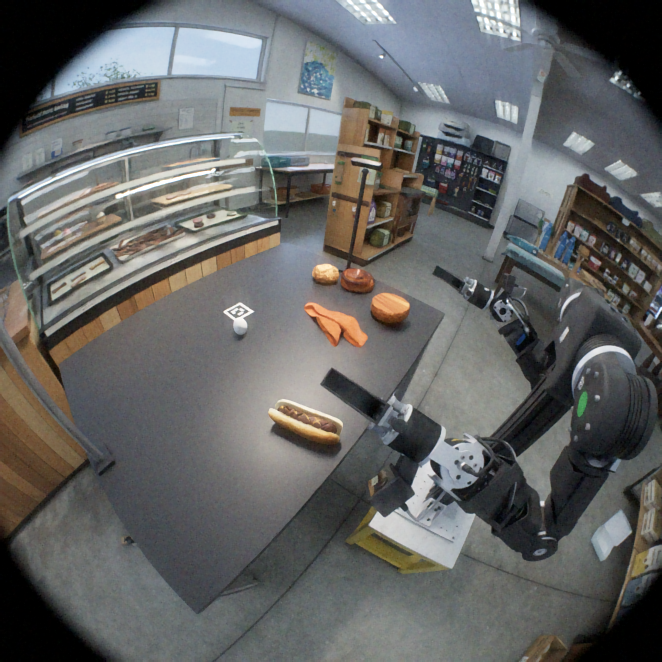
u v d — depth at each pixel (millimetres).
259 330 834
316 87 3395
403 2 1231
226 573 340
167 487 436
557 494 221
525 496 258
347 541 966
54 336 613
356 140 2147
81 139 1195
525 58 1481
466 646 566
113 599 488
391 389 733
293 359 765
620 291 2985
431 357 1999
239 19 1475
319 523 1059
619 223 2653
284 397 666
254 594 753
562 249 2442
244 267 1120
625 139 1576
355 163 882
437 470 292
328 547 976
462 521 696
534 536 233
